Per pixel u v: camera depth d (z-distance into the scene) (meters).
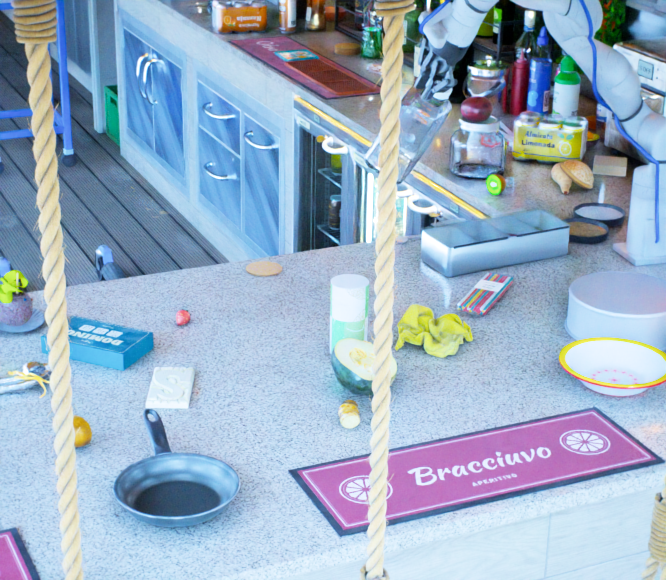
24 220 6.137
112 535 2.208
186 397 2.614
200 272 3.208
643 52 3.897
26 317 2.897
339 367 2.617
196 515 2.193
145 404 2.613
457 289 3.144
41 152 1.521
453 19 2.800
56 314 1.596
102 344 2.764
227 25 5.407
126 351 2.737
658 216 3.257
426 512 2.281
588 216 3.568
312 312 3.013
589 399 2.664
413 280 3.188
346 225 4.586
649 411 2.624
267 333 2.911
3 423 2.536
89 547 2.176
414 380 2.724
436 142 4.170
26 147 7.107
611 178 3.888
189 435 2.508
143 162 6.670
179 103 6.019
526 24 4.429
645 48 3.897
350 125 4.383
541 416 2.598
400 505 2.297
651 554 2.204
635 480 2.404
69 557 1.720
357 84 4.740
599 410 2.617
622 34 4.467
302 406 2.617
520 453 2.461
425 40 2.929
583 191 3.782
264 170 5.208
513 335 2.924
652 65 3.836
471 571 2.739
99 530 2.220
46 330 2.905
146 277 3.175
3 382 2.647
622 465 2.429
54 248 1.559
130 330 2.827
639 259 3.291
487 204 3.675
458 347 2.866
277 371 2.750
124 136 6.888
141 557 2.153
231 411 2.594
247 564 2.141
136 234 6.010
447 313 3.022
